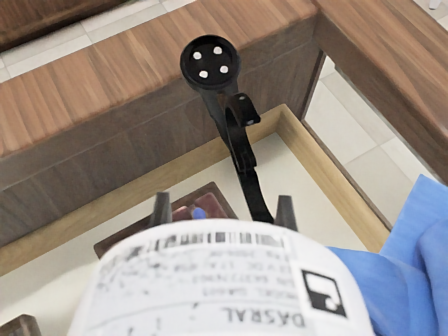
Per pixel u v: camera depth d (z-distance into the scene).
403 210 0.195
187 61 0.203
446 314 0.136
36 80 0.231
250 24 0.248
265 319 0.078
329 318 0.084
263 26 0.248
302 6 0.254
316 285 0.089
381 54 0.237
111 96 0.226
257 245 0.094
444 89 0.227
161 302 0.082
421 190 0.200
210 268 0.087
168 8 1.515
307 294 0.086
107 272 0.097
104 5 1.491
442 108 0.221
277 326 0.078
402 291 0.168
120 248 0.102
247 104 0.159
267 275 0.087
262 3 0.256
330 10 0.253
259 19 0.250
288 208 0.126
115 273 0.094
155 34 0.245
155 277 0.087
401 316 0.166
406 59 0.236
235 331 0.076
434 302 0.143
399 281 0.169
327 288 0.090
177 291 0.083
